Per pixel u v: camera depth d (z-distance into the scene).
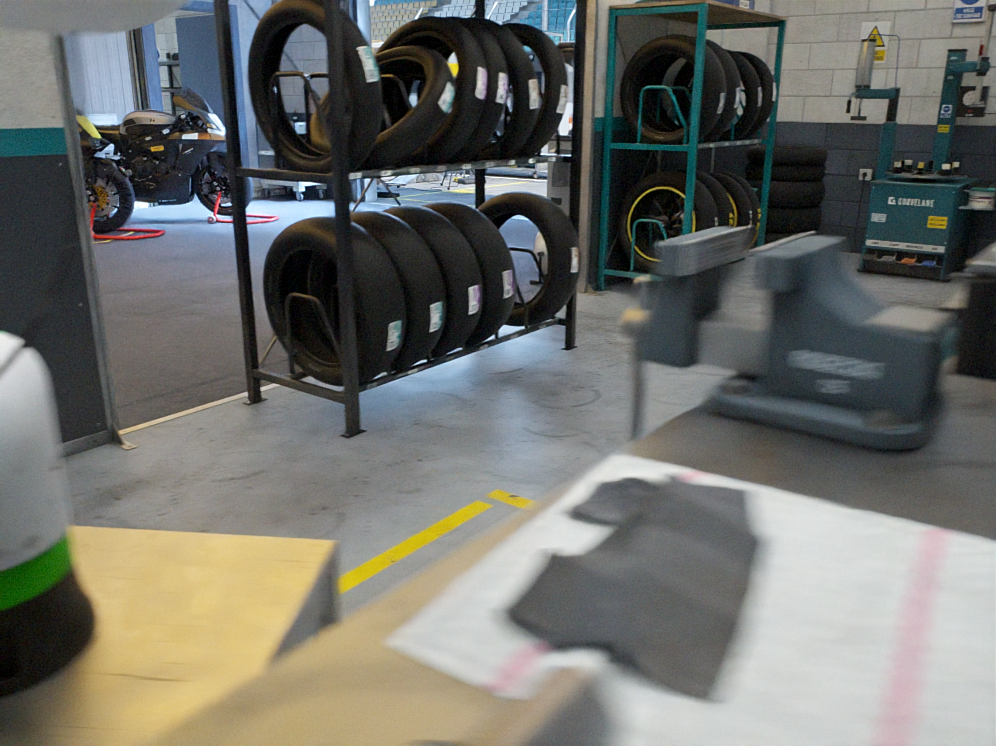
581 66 3.768
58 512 0.655
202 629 0.708
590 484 0.574
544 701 0.282
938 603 0.439
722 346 0.745
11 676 0.631
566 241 3.850
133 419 3.217
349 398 3.028
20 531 0.619
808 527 0.516
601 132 5.173
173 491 2.629
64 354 2.806
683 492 0.493
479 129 3.288
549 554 0.435
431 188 11.734
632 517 0.492
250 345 3.319
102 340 2.899
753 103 5.314
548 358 4.016
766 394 0.707
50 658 0.647
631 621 0.391
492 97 3.254
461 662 0.391
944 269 5.732
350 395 3.021
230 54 3.010
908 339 0.634
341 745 0.342
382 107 2.819
